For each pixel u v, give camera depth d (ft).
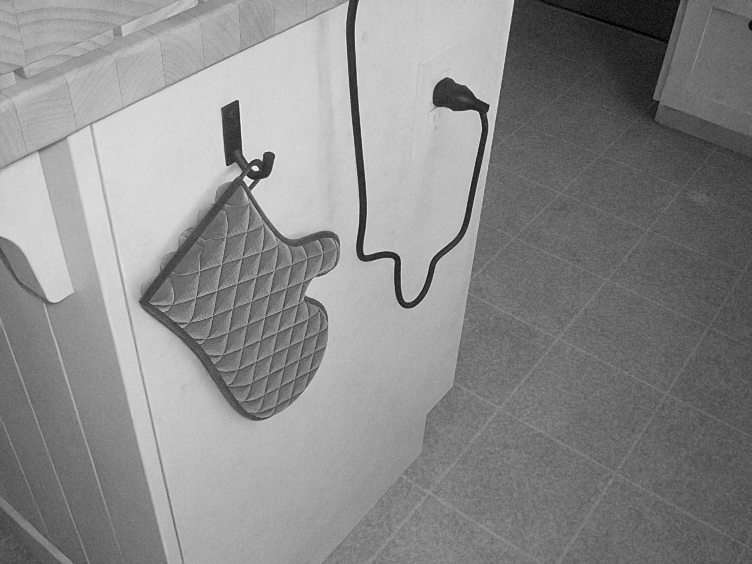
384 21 2.446
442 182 3.275
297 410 3.100
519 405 4.887
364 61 2.453
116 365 2.158
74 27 1.539
